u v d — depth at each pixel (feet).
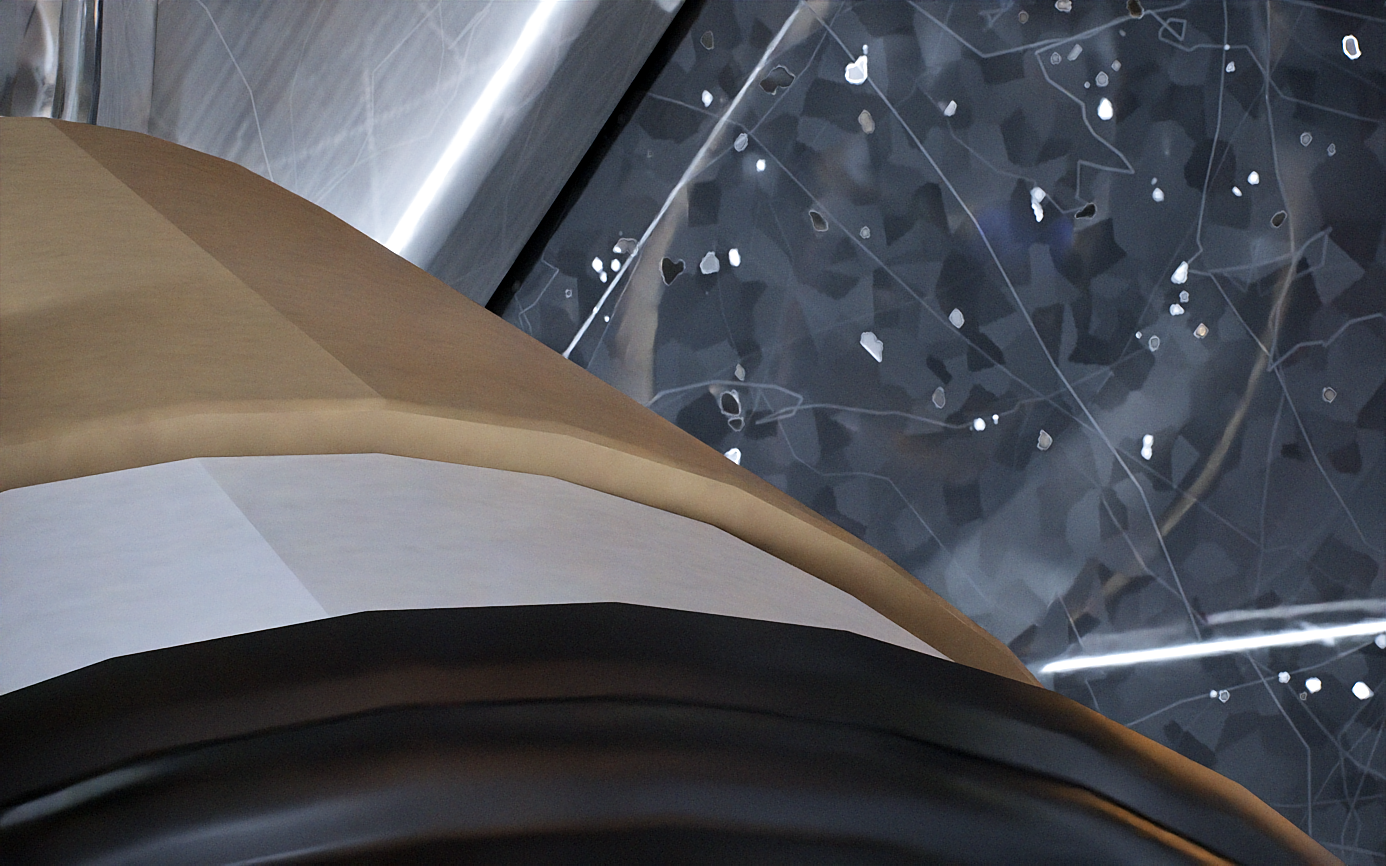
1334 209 1.215
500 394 0.351
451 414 0.337
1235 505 1.235
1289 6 1.223
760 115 1.337
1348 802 1.214
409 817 0.254
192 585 0.292
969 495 1.291
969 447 1.291
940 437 1.297
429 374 0.355
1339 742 1.215
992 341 1.286
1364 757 1.211
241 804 0.253
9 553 0.309
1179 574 1.247
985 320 1.287
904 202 1.305
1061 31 1.270
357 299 0.394
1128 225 1.256
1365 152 1.209
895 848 0.264
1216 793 0.288
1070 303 1.269
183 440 0.330
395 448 0.336
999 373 1.284
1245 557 1.233
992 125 1.285
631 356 1.369
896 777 0.267
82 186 0.449
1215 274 1.239
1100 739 0.283
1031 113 1.276
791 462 1.331
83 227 0.420
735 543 0.340
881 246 1.310
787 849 0.261
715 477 0.346
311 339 0.362
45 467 0.327
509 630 0.267
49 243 0.409
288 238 0.432
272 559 0.297
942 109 1.296
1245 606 1.234
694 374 1.354
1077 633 1.268
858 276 1.315
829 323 1.322
